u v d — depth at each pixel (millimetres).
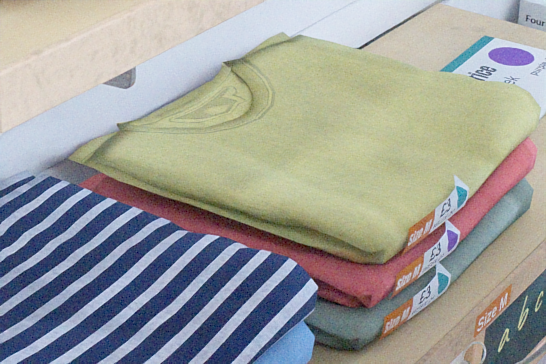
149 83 1023
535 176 1027
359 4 1228
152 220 833
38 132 942
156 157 902
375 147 924
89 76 512
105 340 736
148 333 738
